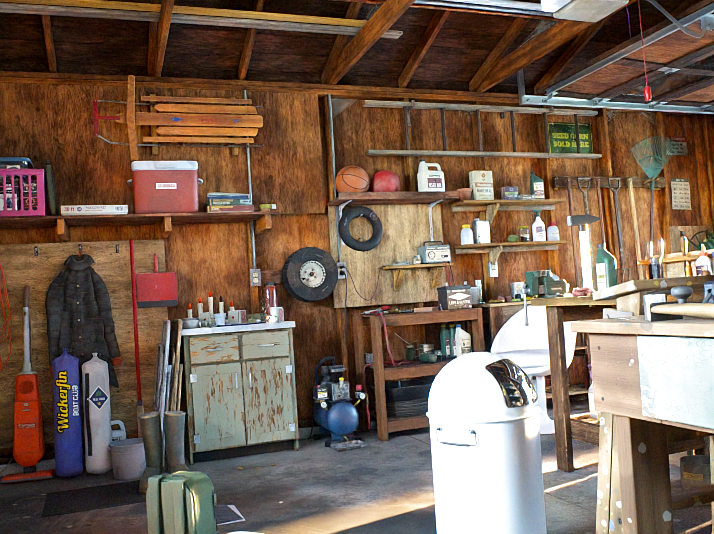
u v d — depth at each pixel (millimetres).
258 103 4613
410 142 4993
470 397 1969
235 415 3990
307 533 2645
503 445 1945
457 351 4556
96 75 4276
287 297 4692
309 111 4733
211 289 4521
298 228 4752
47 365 4051
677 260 3009
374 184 4677
